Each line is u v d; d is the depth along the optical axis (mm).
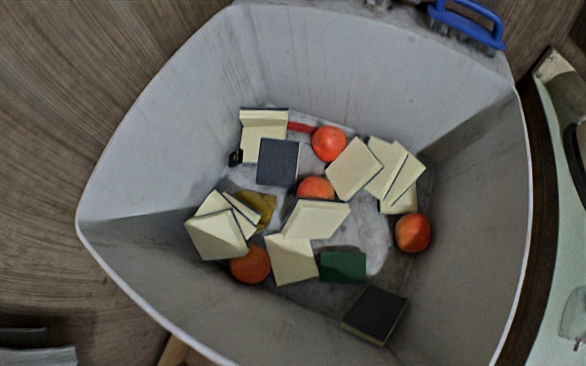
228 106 481
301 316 353
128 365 450
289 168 497
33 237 181
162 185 375
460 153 393
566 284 111
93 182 234
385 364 230
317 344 254
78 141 248
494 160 264
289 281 430
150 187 348
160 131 330
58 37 138
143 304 171
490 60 244
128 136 273
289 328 281
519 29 192
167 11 298
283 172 499
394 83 375
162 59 351
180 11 324
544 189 205
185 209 461
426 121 415
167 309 186
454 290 253
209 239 398
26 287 152
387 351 283
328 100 505
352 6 301
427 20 282
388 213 476
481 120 319
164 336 665
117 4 199
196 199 488
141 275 222
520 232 167
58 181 225
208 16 398
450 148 432
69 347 179
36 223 188
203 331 181
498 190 237
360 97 451
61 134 211
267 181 504
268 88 554
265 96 586
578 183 142
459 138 395
